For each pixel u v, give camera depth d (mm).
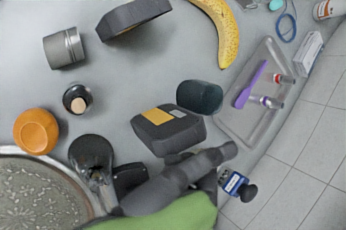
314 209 338
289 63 484
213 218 133
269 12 412
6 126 249
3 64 229
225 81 401
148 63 327
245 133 463
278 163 470
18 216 285
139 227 107
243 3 370
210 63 376
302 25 480
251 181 496
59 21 248
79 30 266
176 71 351
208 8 318
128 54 309
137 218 112
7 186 267
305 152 429
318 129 435
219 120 413
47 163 283
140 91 333
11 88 241
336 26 563
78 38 227
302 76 505
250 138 474
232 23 333
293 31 463
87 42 276
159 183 132
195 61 362
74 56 238
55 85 272
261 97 453
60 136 293
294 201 377
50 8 237
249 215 435
